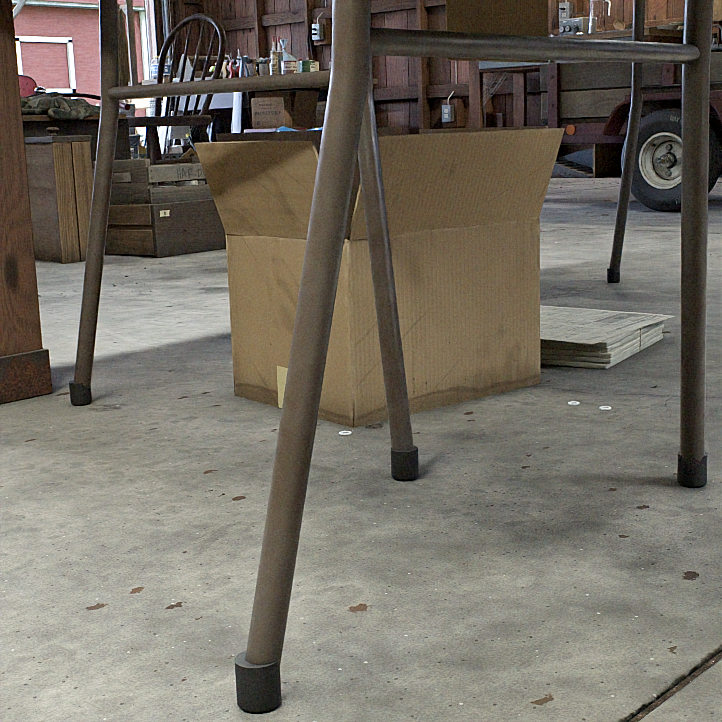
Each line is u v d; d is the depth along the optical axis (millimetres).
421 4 9018
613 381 1756
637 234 3907
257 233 1639
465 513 1189
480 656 870
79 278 3247
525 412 1589
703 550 1065
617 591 980
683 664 846
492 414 1585
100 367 1998
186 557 1094
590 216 4678
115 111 1617
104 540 1147
